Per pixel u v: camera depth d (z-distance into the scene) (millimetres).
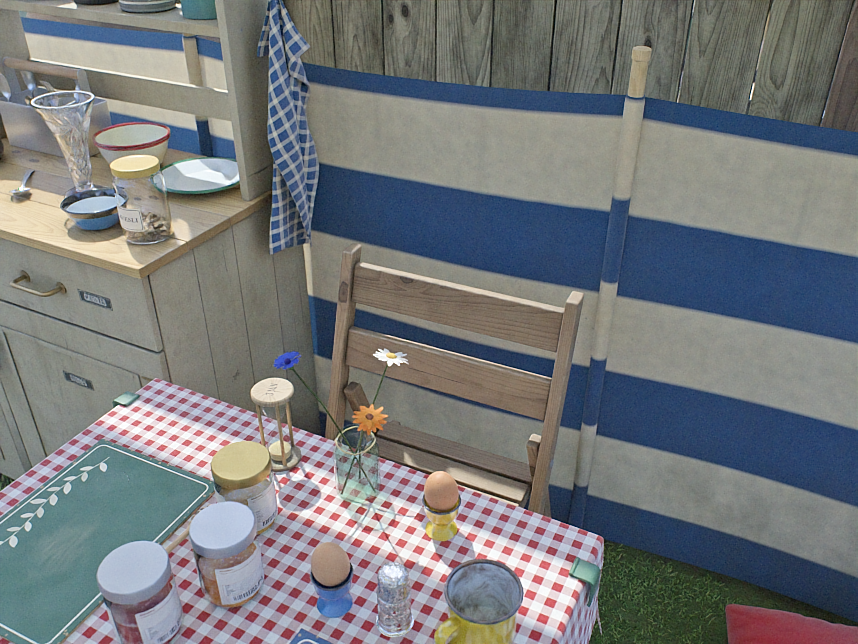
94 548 985
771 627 1510
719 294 1492
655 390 1654
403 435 1634
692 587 1856
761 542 1734
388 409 2000
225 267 1600
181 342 1535
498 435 1873
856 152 1274
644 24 1438
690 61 1432
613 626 1757
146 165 1399
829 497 1602
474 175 1563
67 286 1517
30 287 1577
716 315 1517
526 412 1368
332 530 1019
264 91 1573
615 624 1769
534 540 1006
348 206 1740
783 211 1365
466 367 1396
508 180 1537
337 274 1856
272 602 924
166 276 1453
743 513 1718
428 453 1602
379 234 1739
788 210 1361
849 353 1447
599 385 1682
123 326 1496
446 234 1659
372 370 1476
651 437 1716
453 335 1779
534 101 1437
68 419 1764
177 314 1505
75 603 916
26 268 1551
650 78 1479
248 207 1599
